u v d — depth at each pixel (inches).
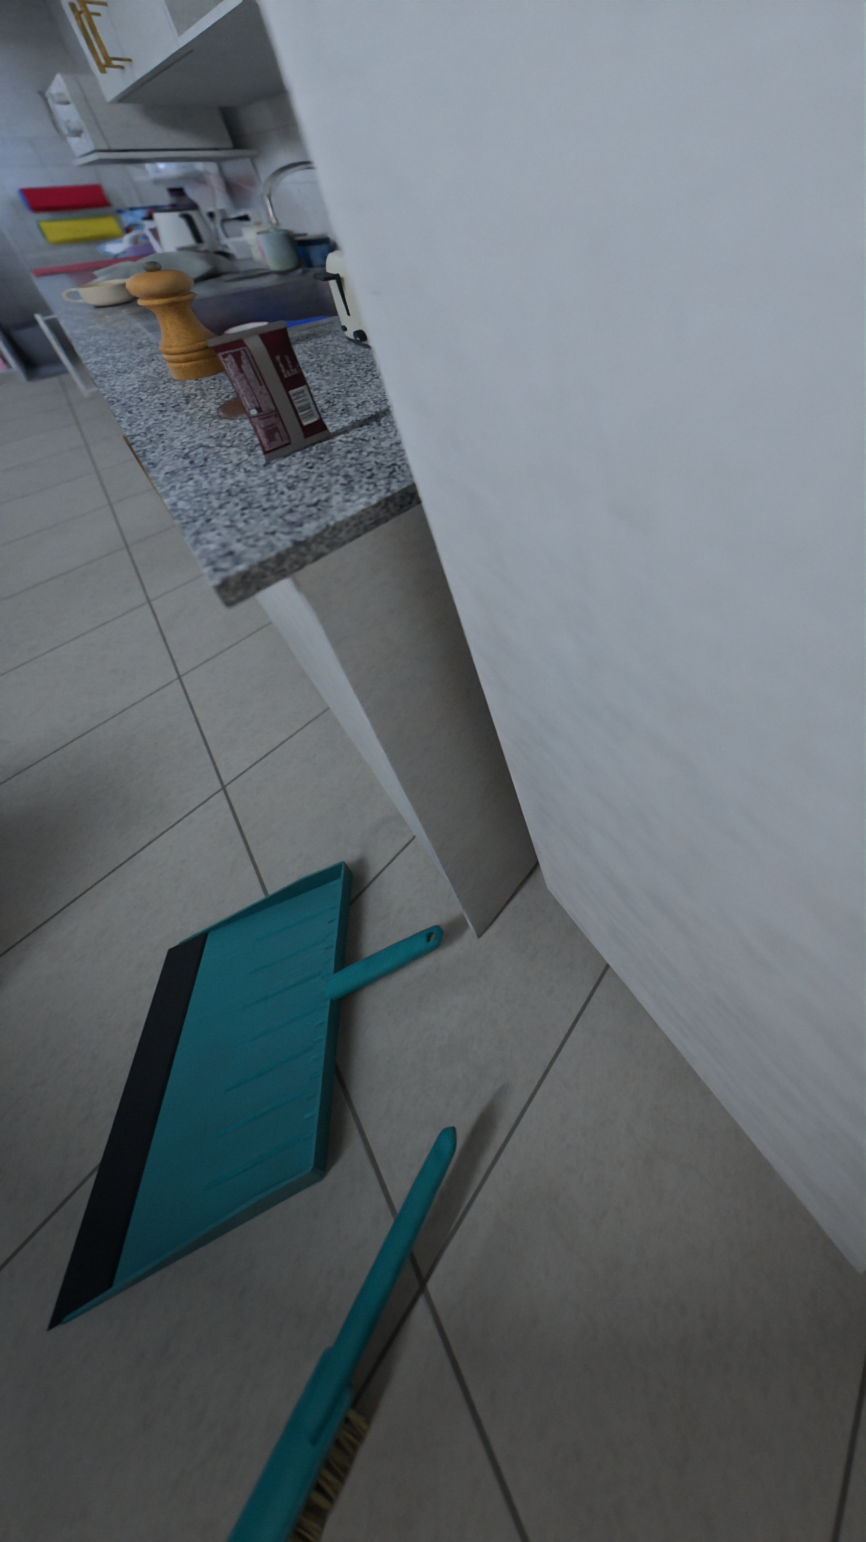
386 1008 23.77
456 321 9.26
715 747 9.19
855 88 3.91
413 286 9.81
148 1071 22.36
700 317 5.70
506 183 6.92
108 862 29.45
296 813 31.24
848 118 4.02
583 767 14.43
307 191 59.59
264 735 35.72
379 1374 16.54
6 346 104.61
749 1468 15.10
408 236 9.19
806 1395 15.95
